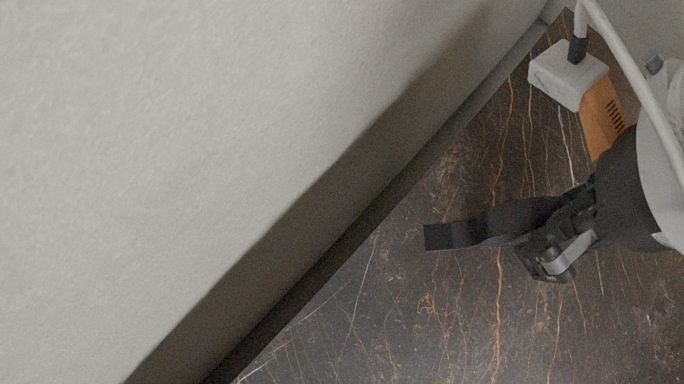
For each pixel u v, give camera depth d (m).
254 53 0.238
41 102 0.133
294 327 0.353
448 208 0.387
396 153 0.936
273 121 0.326
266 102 0.294
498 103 0.422
